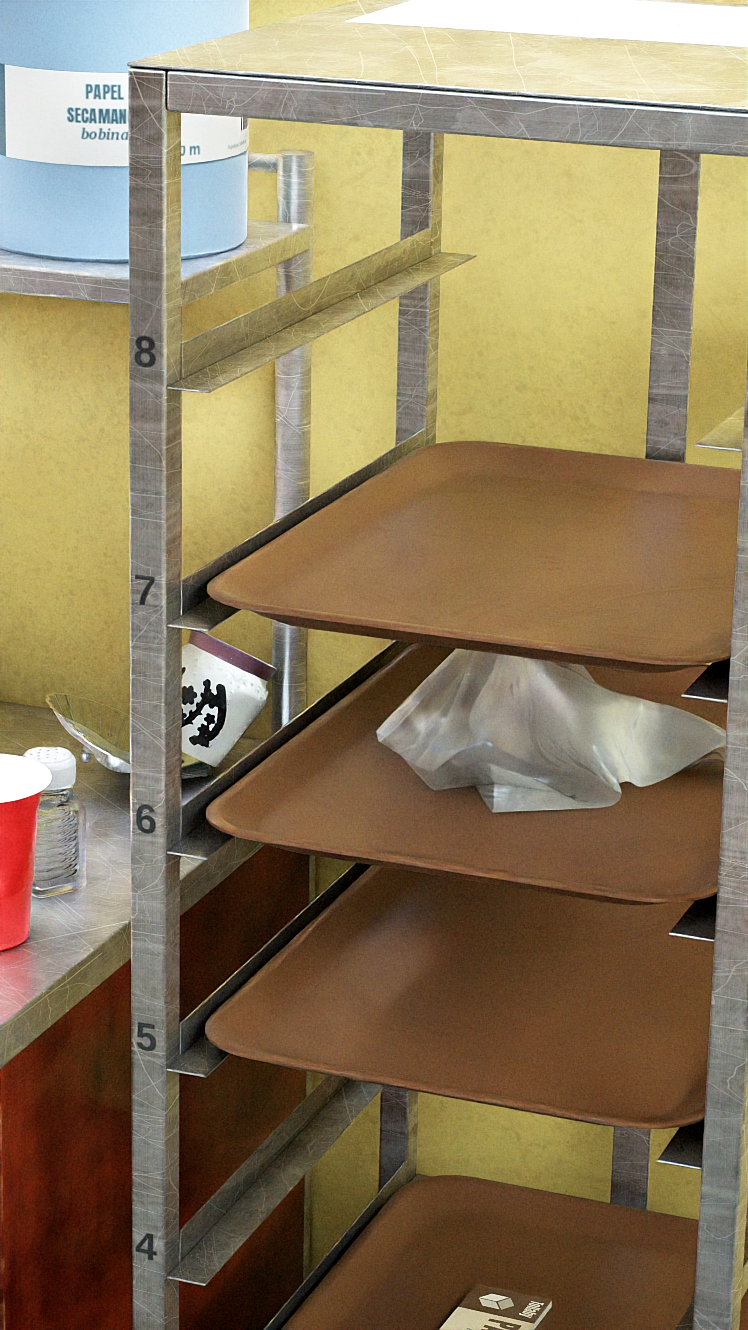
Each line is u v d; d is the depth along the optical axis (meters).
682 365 2.352
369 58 1.951
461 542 2.201
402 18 2.143
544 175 2.412
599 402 2.447
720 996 1.946
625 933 2.335
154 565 2.001
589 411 2.451
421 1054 2.132
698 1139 2.023
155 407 1.970
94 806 2.475
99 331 2.581
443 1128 2.674
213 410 2.564
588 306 2.428
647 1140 2.541
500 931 2.334
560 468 2.374
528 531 2.231
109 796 2.497
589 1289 2.452
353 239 2.481
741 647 1.878
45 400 2.616
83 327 2.585
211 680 2.506
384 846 2.073
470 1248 2.510
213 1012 2.169
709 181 2.368
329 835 2.090
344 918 2.327
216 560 2.074
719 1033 1.953
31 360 2.610
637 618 2.043
